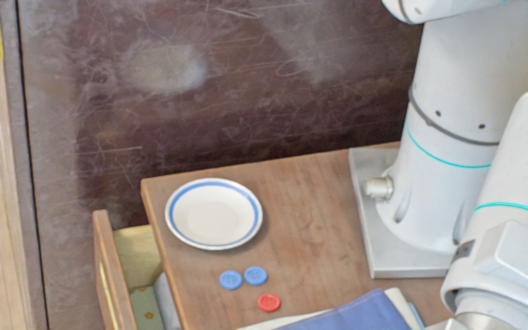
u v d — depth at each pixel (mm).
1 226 2379
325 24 1333
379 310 1196
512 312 835
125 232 1349
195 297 1226
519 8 1081
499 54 1106
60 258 1479
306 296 1239
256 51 1332
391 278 1266
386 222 1298
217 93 1360
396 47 1390
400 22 1364
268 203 1338
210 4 1266
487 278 832
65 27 1231
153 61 1299
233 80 1353
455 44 1120
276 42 1331
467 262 853
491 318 834
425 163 1225
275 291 1241
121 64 1288
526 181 866
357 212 1338
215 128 1398
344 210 1339
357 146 1491
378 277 1261
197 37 1293
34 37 1228
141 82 1315
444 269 1262
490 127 1168
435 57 1144
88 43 1255
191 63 1317
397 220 1299
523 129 899
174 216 1294
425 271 1261
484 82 1126
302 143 1459
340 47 1364
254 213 1306
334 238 1305
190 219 1303
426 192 1246
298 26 1324
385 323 1185
